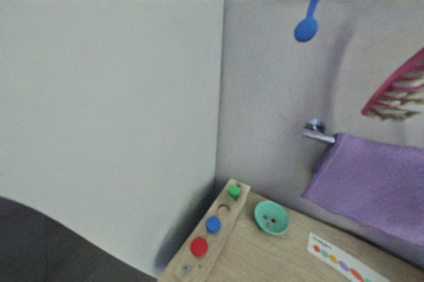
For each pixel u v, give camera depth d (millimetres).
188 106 207
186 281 147
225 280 190
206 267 163
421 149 123
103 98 102
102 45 86
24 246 769
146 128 153
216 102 282
